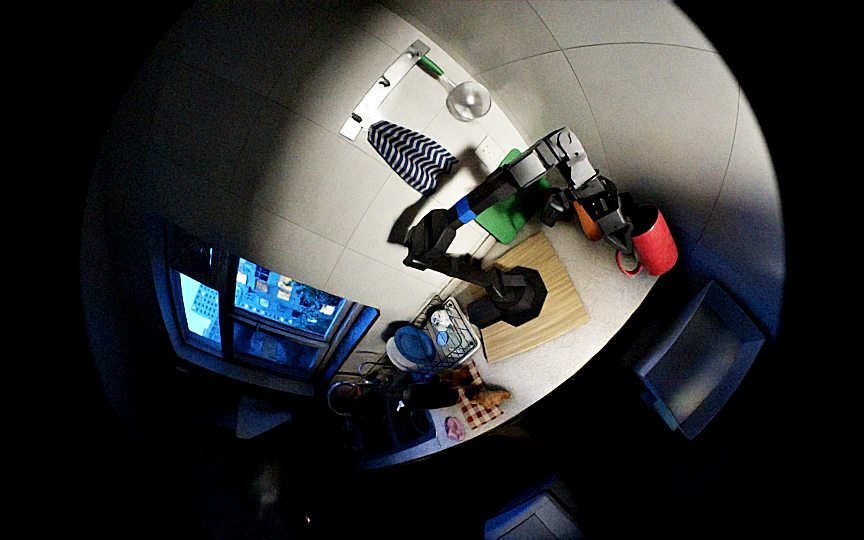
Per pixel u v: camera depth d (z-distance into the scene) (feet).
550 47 0.641
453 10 0.703
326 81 1.161
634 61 0.326
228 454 2.862
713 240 0.516
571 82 0.798
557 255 1.999
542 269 2.037
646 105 0.480
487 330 2.284
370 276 2.476
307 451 3.263
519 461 2.942
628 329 2.650
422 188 1.962
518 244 2.470
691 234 0.739
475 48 1.040
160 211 0.901
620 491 1.042
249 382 2.901
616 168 1.159
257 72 0.831
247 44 0.598
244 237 1.611
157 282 1.208
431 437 2.170
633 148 0.827
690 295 1.071
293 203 1.673
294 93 1.112
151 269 1.042
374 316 2.776
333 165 1.632
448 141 1.854
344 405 4.307
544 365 1.657
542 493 1.204
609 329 1.312
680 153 0.479
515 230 2.508
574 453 2.020
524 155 0.750
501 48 0.897
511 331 2.046
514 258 2.381
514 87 1.268
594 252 1.665
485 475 3.224
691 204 0.606
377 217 2.086
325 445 3.671
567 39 0.506
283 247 1.864
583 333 1.494
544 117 1.383
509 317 2.105
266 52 0.749
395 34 1.061
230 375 2.642
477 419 1.879
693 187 0.518
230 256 2.032
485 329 2.311
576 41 0.480
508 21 0.615
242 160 1.226
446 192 2.183
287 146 1.361
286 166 1.457
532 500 1.170
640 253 0.723
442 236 1.138
